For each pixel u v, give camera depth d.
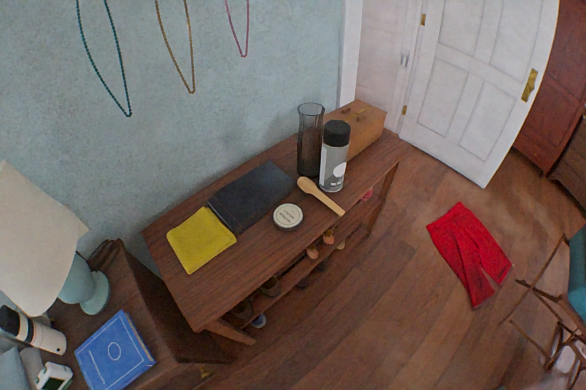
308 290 0.990
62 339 0.290
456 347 0.774
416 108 1.513
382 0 1.274
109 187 0.466
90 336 0.327
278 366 0.827
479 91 1.054
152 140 0.496
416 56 1.285
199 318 0.418
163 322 0.455
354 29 0.710
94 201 0.447
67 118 0.302
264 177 0.653
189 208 0.607
